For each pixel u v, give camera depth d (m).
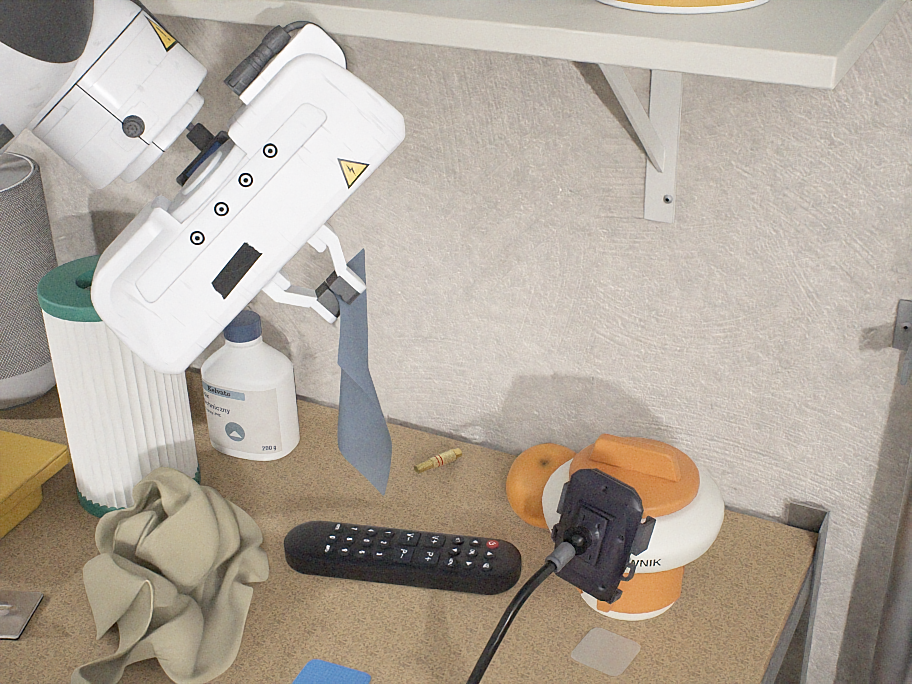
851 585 1.037
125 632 0.893
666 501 0.866
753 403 1.005
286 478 1.095
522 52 0.722
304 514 1.047
